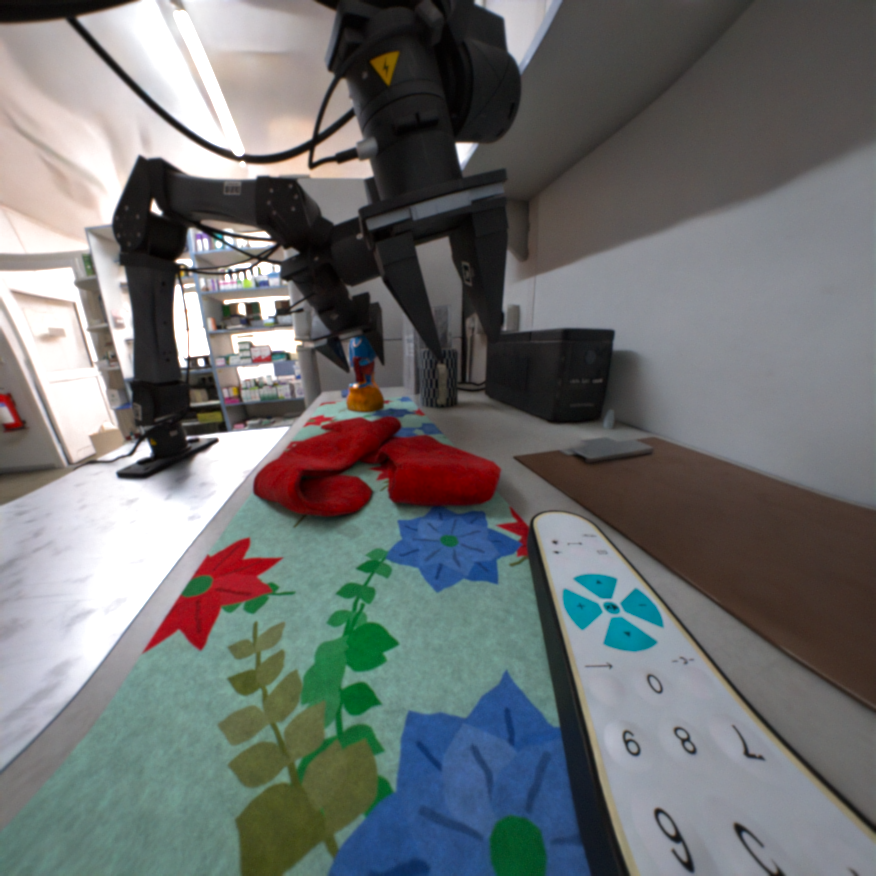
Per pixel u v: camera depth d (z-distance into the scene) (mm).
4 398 2108
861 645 88
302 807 61
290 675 99
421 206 161
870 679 79
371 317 445
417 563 158
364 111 147
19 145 1629
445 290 937
